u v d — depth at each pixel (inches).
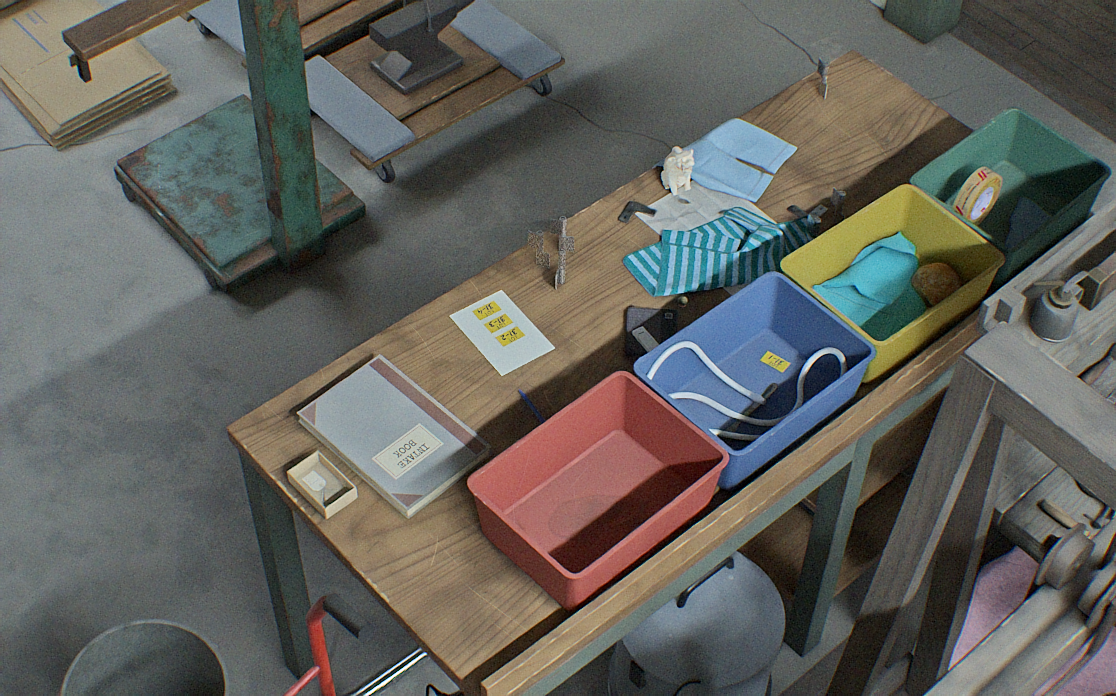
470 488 107.46
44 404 161.96
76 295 171.84
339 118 182.43
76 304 170.99
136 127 189.63
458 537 111.54
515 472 111.17
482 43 191.50
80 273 173.97
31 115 189.23
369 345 122.79
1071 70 199.31
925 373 121.09
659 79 196.05
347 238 177.76
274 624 145.72
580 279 127.50
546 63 189.44
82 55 135.55
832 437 115.57
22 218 179.51
